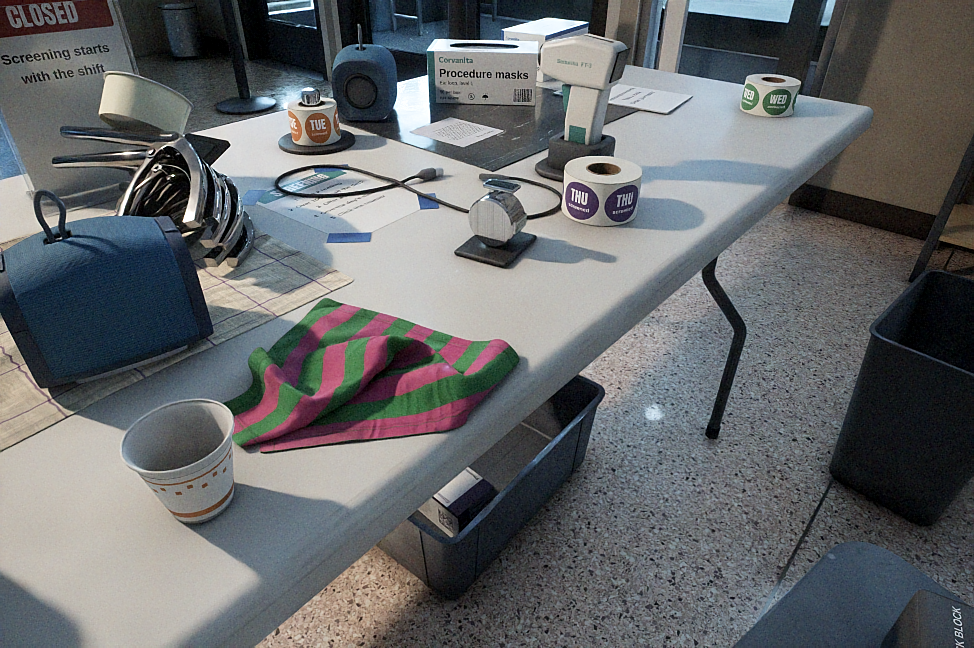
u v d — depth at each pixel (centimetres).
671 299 197.2
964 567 119.1
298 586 35.1
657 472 138.0
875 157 231.8
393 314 54.8
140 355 46.7
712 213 72.9
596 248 65.4
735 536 124.4
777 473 138.1
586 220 69.8
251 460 40.6
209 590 33.0
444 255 63.9
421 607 111.4
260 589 33.5
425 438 42.4
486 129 97.3
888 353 115.6
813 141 94.8
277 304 55.8
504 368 47.3
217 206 57.4
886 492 128.7
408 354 47.8
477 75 106.3
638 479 136.3
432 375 44.6
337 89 97.1
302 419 42.2
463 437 43.4
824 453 143.2
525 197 76.3
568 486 134.5
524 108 107.3
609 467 139.1
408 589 114.2
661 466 139.4
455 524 119.1
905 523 127.3
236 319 53.8
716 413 142.8
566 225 69.9
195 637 31.2
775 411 154.7
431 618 109.7
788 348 176.4
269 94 392.2
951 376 109.2
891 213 235.9
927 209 228.1
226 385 46.7
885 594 64.4
